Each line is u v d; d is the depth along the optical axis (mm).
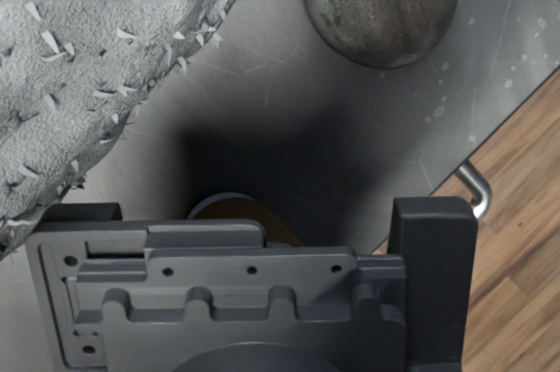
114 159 348
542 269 1478
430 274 198
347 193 390
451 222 190
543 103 1321
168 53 177
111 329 177
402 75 372
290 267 175
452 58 376
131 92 183
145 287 178
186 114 349
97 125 184
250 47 344
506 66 386
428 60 372
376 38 329
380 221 403
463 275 198
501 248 1427
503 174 1359
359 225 400
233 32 339
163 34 173
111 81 173
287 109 362
